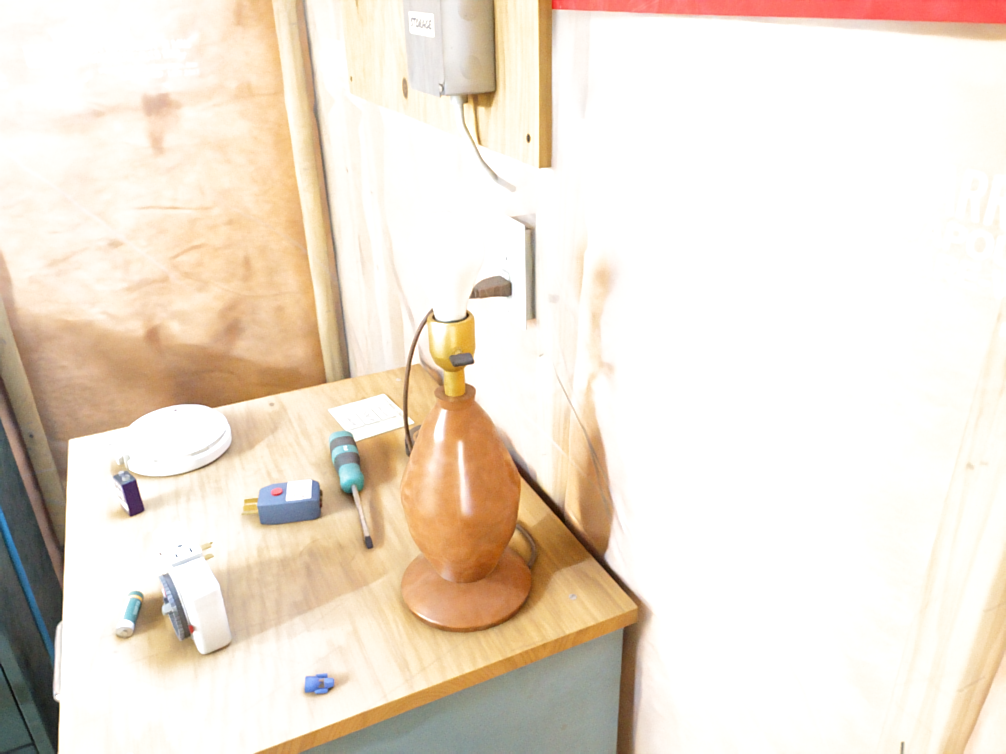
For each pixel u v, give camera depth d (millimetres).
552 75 712
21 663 1251
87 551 843
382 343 1597
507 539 718
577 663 757
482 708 725
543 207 786
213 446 992
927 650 466
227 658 704
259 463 988
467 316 657
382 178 1309
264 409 1113
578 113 740
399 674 682
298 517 876
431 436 677
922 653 470
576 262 806
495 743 753
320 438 1038
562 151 749
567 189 768
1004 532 405
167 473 963
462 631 723
